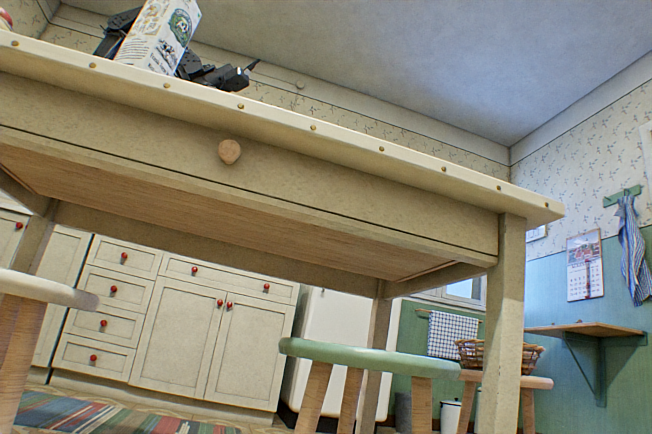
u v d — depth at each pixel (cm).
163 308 200.8
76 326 184.0
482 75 304.9
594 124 284.1
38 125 50.8
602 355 229.0
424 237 65.7
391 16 266.1
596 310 244.2
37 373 175.2
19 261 92.5
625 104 258.2
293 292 225.0
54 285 45.9
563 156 311.3
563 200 300.4
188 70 88.1
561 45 259.6
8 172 73.1
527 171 354.2
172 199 73.2
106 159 53.0
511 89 313.2
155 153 55.3
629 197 232.7
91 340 183.9
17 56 47.5
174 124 57.5
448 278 87.5
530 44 265.1
